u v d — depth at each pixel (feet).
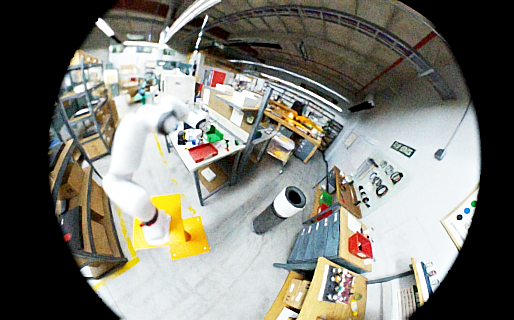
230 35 8.332
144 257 1.236
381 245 1.451
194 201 4.007
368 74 5.318
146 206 0.654
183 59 13.493
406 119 2.448
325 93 14.431
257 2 2.622
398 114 3.175
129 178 0.645
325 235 2.685
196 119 1.982
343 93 12.743
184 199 3.823
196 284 1.543
